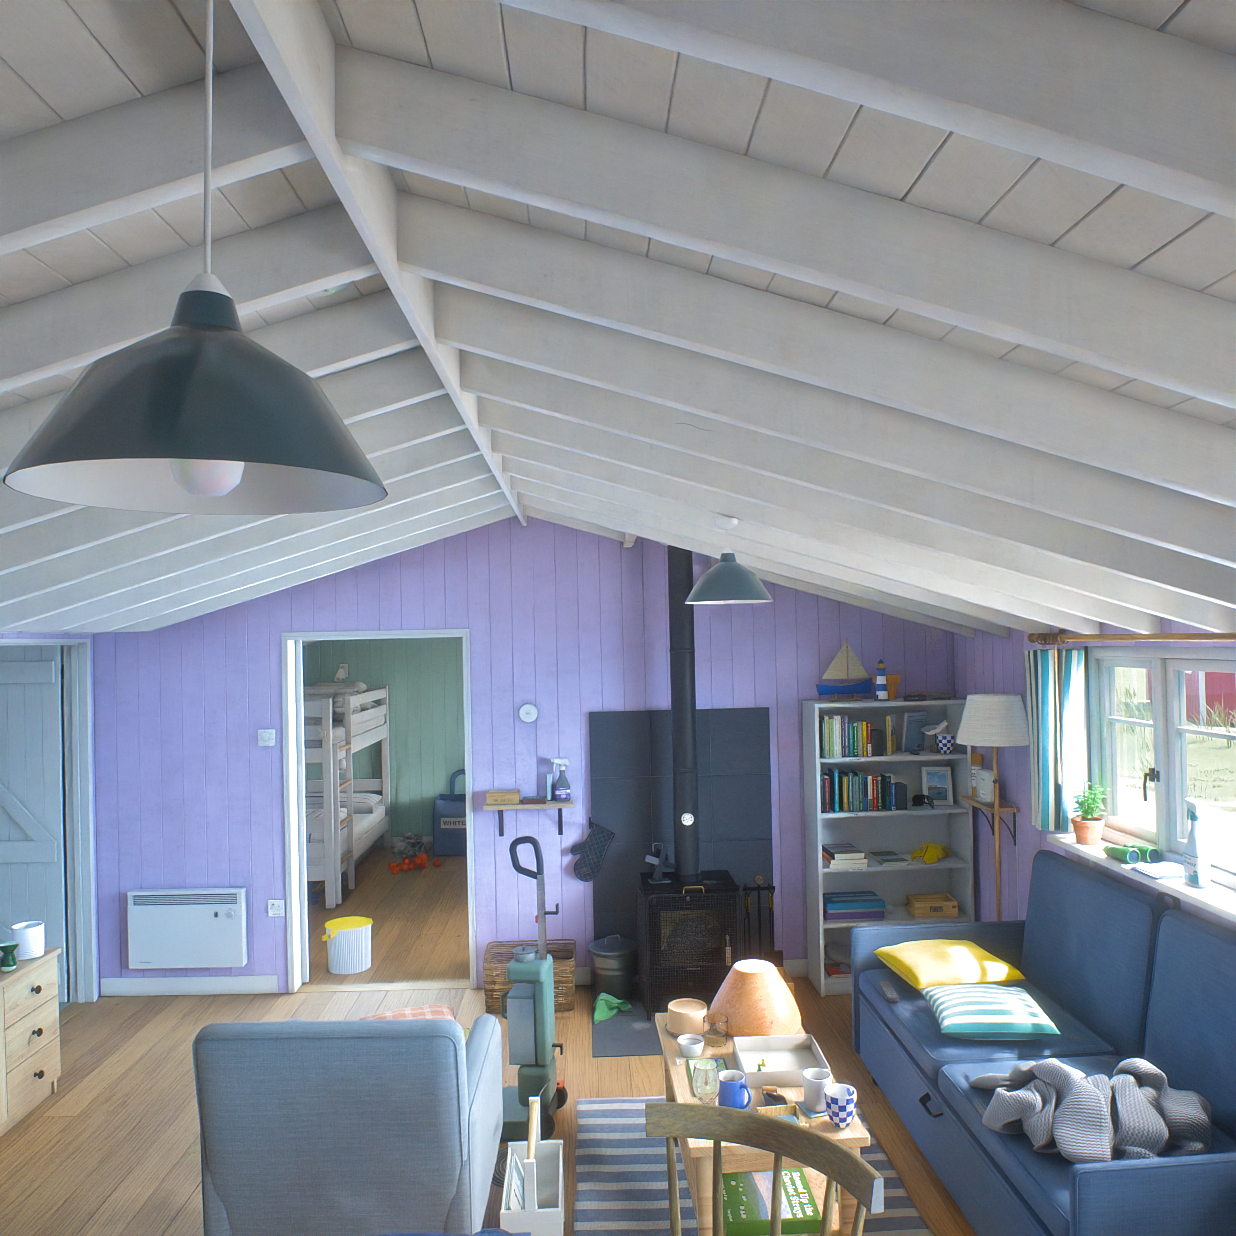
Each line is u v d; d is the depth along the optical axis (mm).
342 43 1194
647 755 5062
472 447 3200
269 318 1954
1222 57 819
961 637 5051
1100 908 3368
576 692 5090
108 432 666
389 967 5378
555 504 4413
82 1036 4434
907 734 5013
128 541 3154
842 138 1119
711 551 4432
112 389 691
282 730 5033
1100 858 3424
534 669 5086
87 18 1033
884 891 5092
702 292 1612
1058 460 2036
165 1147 3426
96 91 1151
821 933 4803
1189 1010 2828
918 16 811
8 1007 3530
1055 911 3690
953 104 815
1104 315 1223
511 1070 4043
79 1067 4098
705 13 804
